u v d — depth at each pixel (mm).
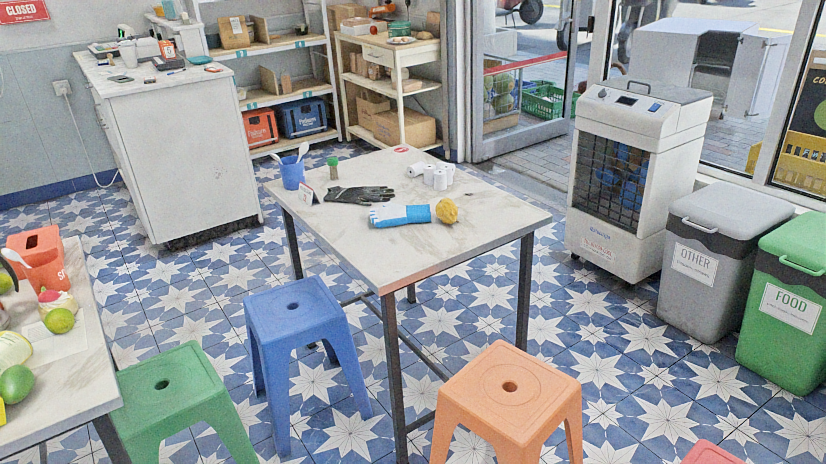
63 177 3699
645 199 2216
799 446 1734
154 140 2698
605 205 2581
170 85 2632
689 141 2217
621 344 2182
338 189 1781
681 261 2109
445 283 2609
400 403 1600
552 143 4139
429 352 2198
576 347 2180
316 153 4198
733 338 2181
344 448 1812
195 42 3077
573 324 2303
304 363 2176
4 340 1102
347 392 2029
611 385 1996
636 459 1722
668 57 4204
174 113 2701
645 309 2366
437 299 2501
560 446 1778
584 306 2404
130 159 2670
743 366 2046
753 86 3983
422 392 2011
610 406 1911
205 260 2900
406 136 3721
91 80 2729
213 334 2361
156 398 1441
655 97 2151
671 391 1957
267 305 1774
